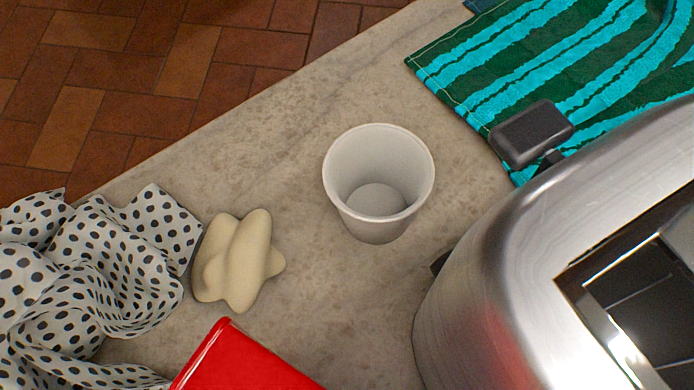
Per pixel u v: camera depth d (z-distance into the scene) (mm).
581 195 180
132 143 1485
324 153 410
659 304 190
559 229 175
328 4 1681
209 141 419
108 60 1617
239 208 392
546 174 192
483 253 180
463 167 399
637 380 153
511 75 423
